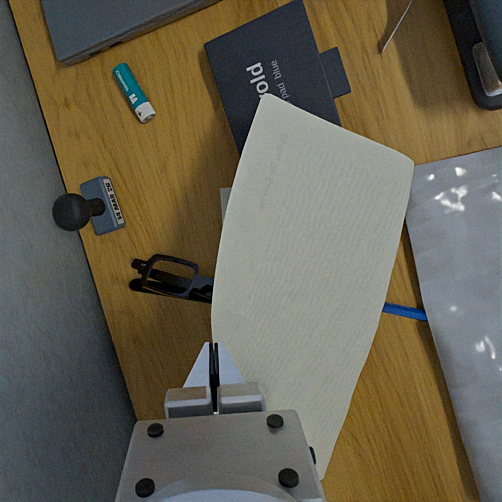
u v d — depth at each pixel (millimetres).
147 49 347
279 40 294
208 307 362
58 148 391
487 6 219
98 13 333
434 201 280
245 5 315
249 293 253
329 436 305
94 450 376
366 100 297
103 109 369
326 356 284
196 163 347
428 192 282
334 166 264
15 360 323
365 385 325
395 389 318
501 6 216
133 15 323
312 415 296
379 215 269
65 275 398
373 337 294
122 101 361
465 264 280
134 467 139
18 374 323
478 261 278
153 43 344
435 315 293
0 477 289
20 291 344
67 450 348
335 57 284
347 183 265
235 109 312
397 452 324
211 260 354
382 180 266
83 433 369
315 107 292
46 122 391
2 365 312
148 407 398
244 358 270
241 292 248
